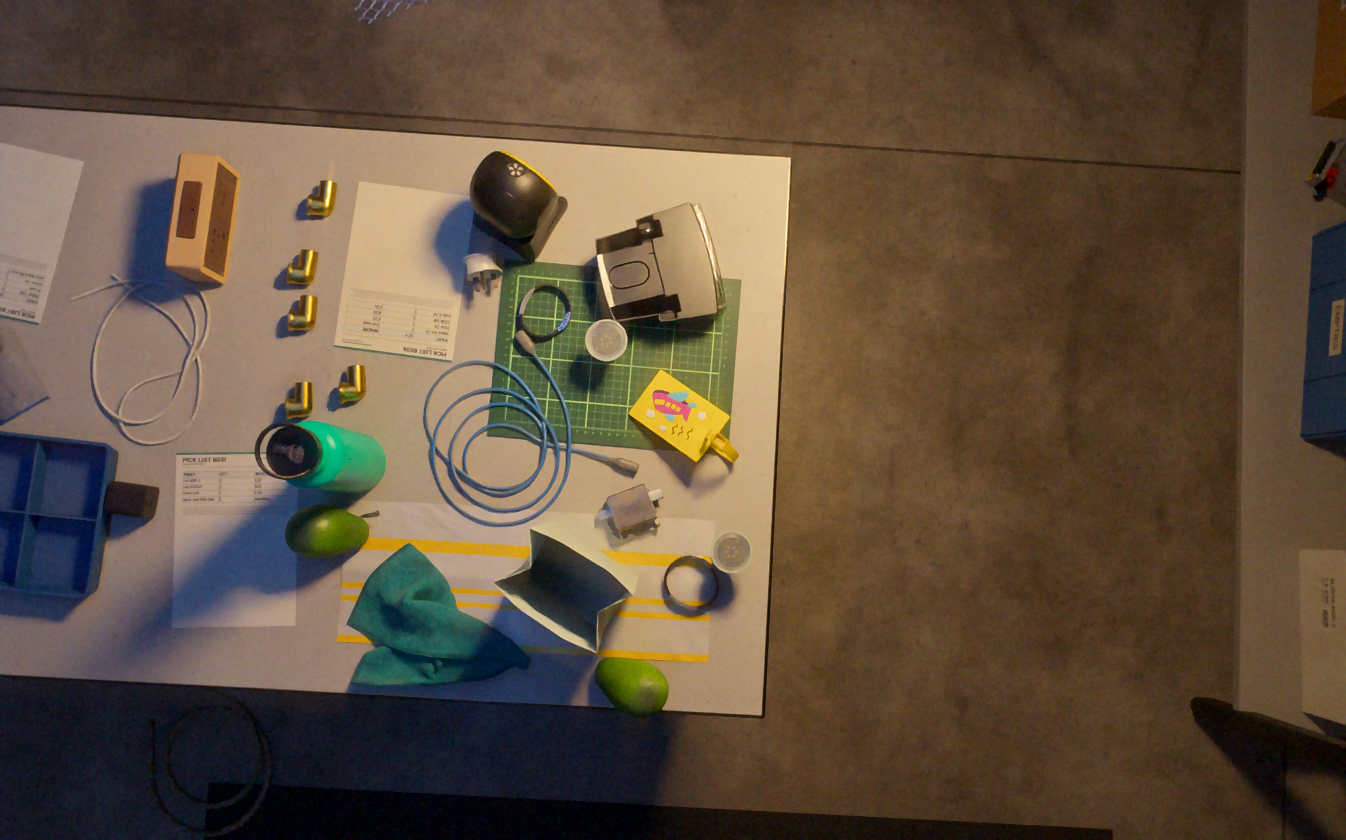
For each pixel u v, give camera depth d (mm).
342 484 1196
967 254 2262
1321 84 2095
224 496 1328
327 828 2127
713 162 1381
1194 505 2233
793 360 2233
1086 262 2268
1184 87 2305
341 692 1314
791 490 2211
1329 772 2197
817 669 2184
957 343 2246
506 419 1344
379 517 1331
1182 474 2238
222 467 1331
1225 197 2289
